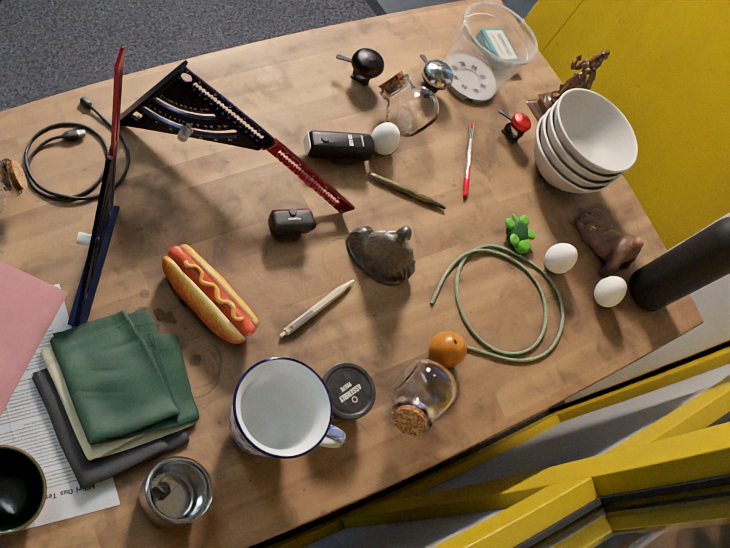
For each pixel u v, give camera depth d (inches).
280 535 59.81
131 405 31.27
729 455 17.11
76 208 35.63
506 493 31.44
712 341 39.33
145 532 30.46
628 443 26.78
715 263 25.98
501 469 46.69
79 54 77.36
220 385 32.37
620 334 31.95
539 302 32.79
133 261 34.54
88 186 36.00
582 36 51.81
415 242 34.19
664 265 29.46
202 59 38.40
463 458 60.39
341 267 33.93
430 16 39.19
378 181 35.20
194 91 31.67
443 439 30.91
